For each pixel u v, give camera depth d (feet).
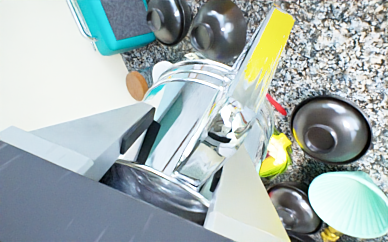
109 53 1.942
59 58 1.941
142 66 2.300
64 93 1.927
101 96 2.097
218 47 1.470
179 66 0.569
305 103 1.311
